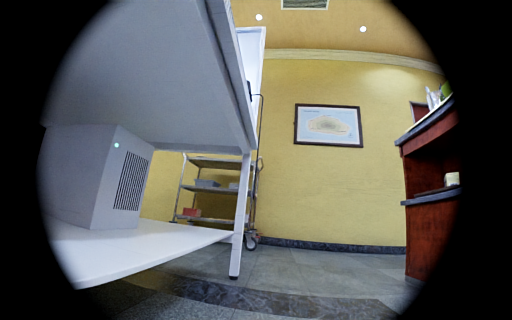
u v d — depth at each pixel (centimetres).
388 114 243.5
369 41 247.6
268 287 84.5
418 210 94.9
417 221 94.6
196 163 226.4
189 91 62.4
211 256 134.5
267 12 230.6
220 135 96.4
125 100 70.7
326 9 213.8
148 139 113.5
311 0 206.4
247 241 174.1
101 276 19.6
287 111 264.1
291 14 229.2
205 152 112.9
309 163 239.5
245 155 107.3
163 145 116.0
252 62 132.2
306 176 235.4
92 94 67.2
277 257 155.1
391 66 264.0
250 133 86.7
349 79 266.2
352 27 232.1
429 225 84.2
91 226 45.2
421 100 242.5
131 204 60.7
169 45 43.8
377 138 236.5
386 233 203.9
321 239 212.8
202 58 42.1
